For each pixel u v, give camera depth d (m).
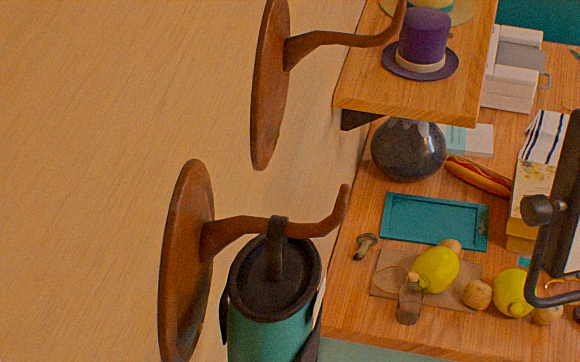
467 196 2.178
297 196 1.450
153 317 0.812
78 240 0.614
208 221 0.855
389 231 2.084
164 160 0.762
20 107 0.501
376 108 1.613
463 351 1.866
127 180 0.685
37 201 0.542
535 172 2.108
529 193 2.057
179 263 0.812
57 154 0.557
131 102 0.664
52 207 0.564
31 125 0.517
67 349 0.630
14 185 0.510
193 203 0.827
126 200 0.690
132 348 0.770
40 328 0.579
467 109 1.602
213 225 0.835
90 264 0.643
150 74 0.692
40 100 0.522
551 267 1.182
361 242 2.040
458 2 1.829
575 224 1.141
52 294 0.588
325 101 1.554
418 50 1.640
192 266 0.834
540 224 1.119
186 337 0.878
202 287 0.866
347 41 1.029
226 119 0.935
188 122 0.809
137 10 0.642
